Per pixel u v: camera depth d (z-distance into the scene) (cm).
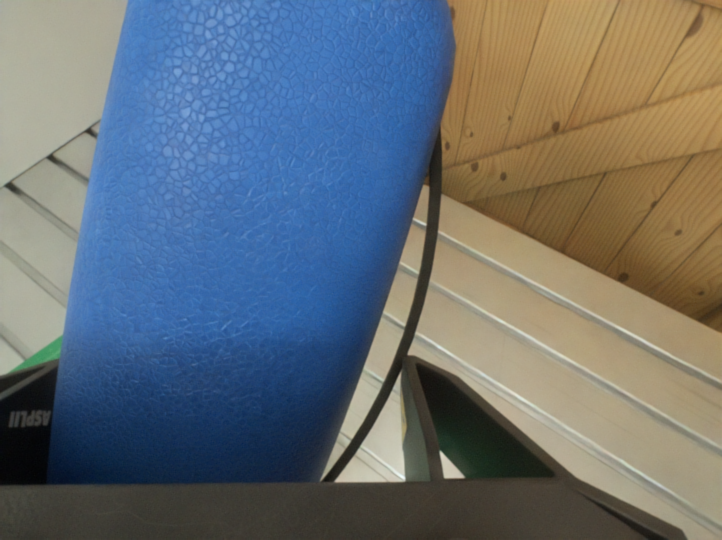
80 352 8.7
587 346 45.1
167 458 9.2
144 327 8.3
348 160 8.0
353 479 39.6
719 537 36.6
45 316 48.6
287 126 7.6
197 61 7.2
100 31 58.6
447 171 117.7
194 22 7.1
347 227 8.4
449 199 55.1
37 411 10.2
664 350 44.6
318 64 7.4
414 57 7.8
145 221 7.9
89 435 9.1
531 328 46.2
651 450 40.0
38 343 47.1
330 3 7.3
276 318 8.6
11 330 47.9
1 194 57.7
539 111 91.9
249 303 8.4
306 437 9.8
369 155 8.1
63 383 9.1
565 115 88.9
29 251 53.0
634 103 79.5
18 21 51.3
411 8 7.6
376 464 41.3
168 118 7.5
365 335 9.6
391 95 7.9
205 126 7.5
